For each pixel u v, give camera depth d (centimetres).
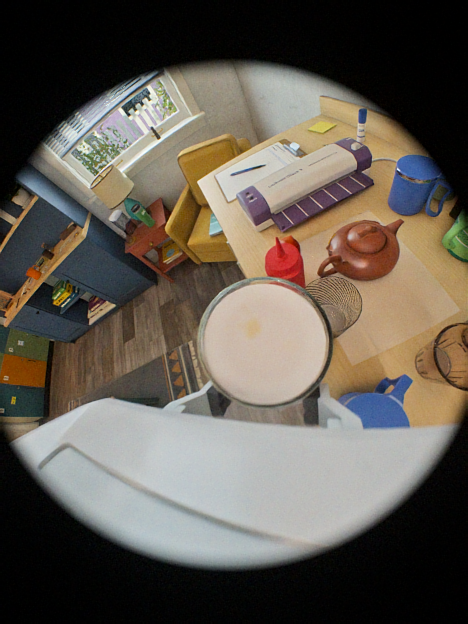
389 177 38.9
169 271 196.4
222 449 6.0
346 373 30.2
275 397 9.5
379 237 27.2
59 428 7.7
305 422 9.6
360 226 29.1
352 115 47.4
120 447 6.6
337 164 37.8
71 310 193.9
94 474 5.5
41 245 142.7
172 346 160.1
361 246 28.3
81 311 206.3
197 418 8.0
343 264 31.0
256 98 95.4
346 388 29.4
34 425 204.1
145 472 5.4
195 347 150.6
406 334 28.1
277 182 42.0
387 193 37.8
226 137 93.8
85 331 223.2
